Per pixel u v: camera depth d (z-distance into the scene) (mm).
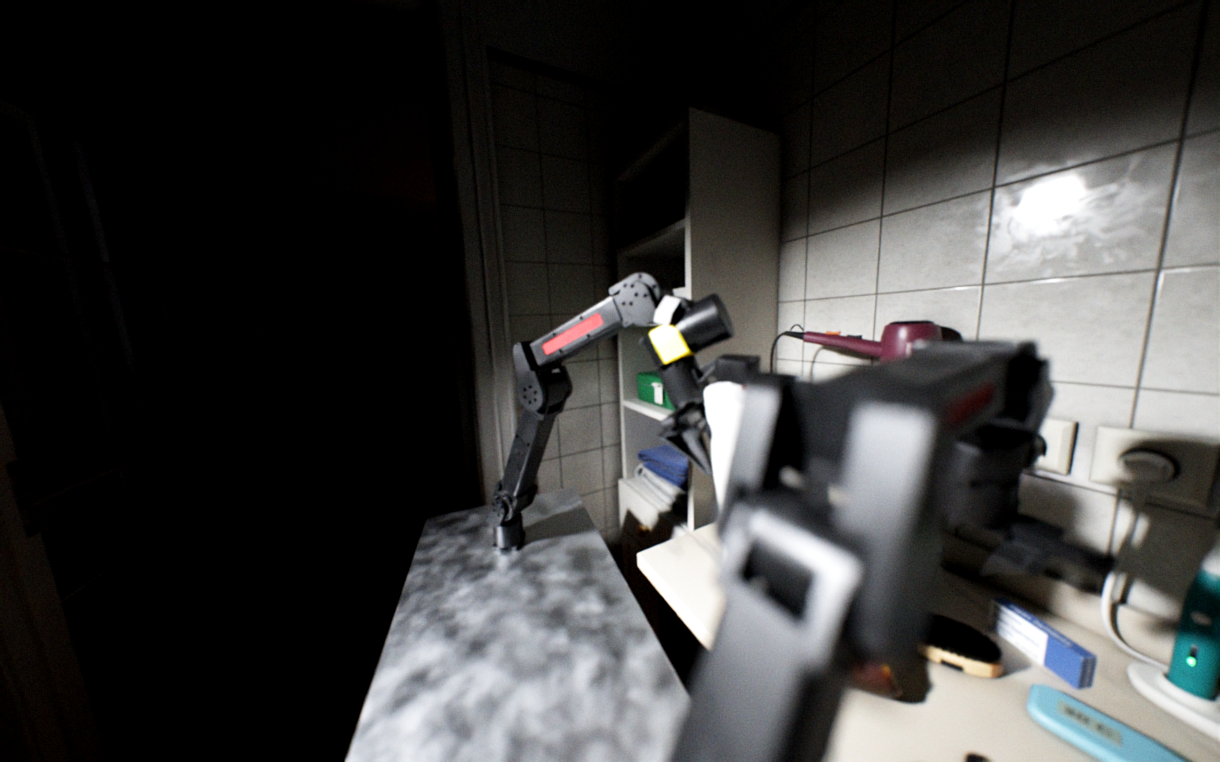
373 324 4261
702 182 735
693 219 734
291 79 2114
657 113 1099
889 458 134
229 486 2508
